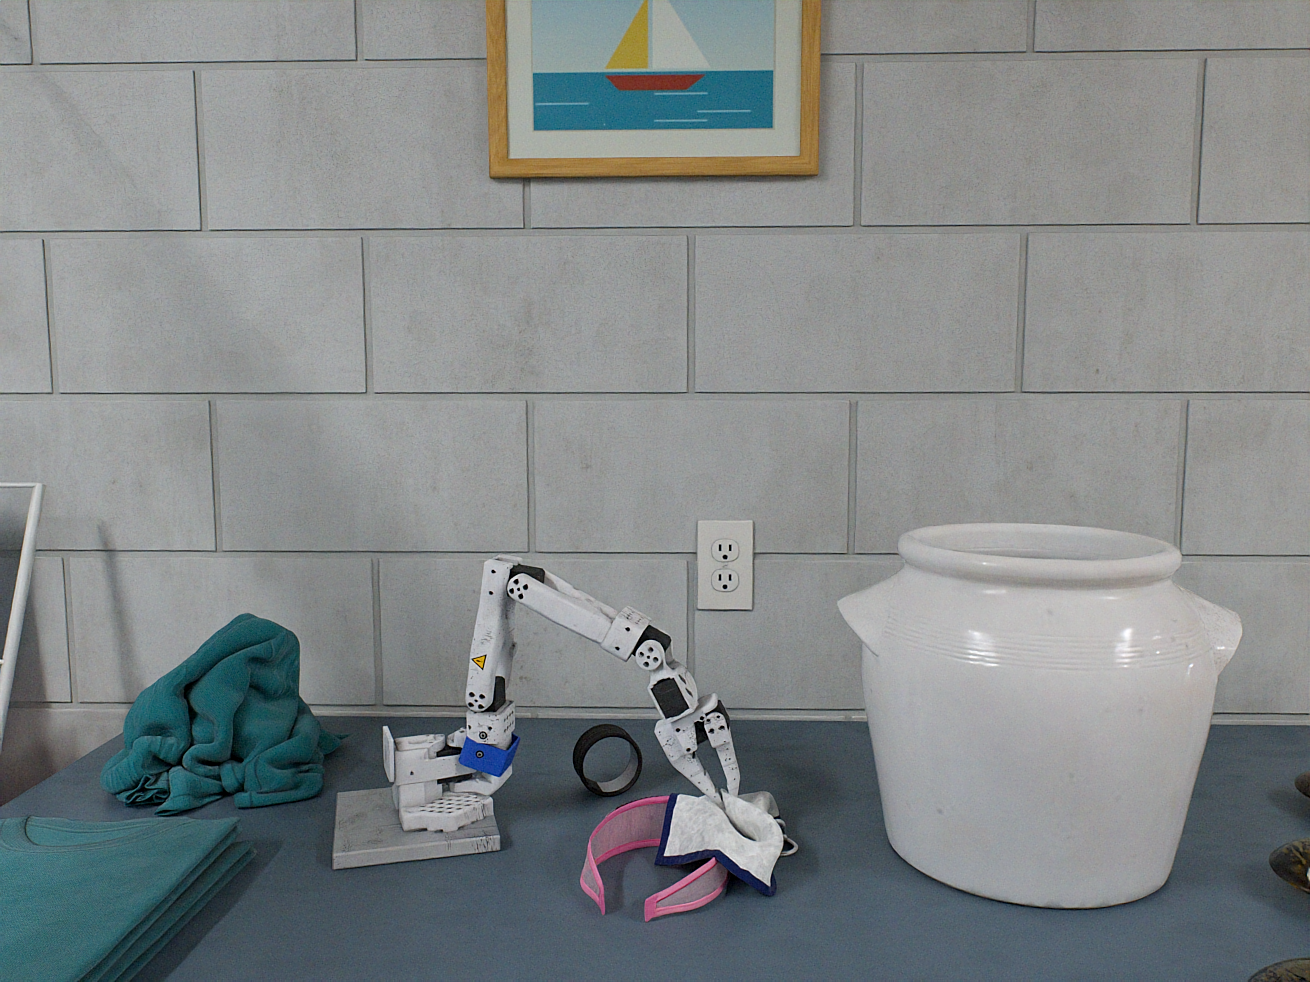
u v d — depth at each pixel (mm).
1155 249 1294
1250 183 1282
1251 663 1344
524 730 1326
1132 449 1320
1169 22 1266
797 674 1365
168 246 1335
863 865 957
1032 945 821
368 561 1369
